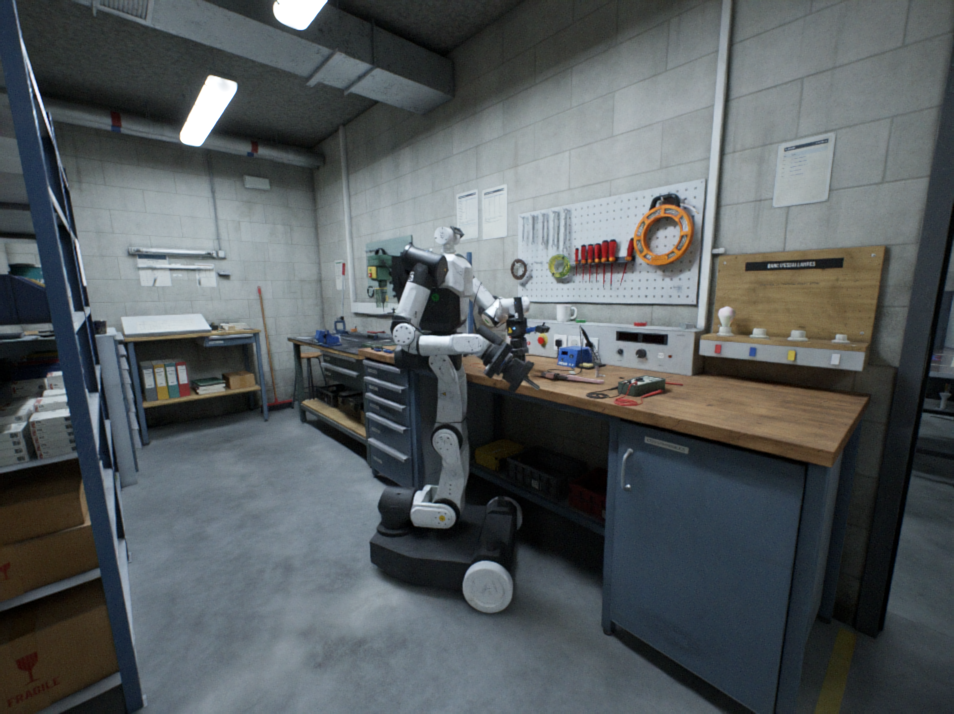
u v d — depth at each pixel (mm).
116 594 1201
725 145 1660
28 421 1165
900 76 1288
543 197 2353
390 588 1783
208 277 4120
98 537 1159
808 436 1031
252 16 1967
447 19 2430
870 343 1401
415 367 1769
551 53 2197
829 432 1057
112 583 1192
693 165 1756
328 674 1386
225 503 2520
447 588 1722
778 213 1560
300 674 1387
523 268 2513
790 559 1048
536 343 2359
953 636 1505
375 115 3548
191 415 4167
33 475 1254
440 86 2703
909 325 1334
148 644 1513
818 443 984
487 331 1426
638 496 1343
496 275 2710
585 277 2200
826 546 1472
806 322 1525
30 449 1124
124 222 3656
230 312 4289
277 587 1798
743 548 1127
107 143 3524
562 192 2255
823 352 1396
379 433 2662
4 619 1178
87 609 1210
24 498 1117
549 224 2329
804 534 1030
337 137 4115
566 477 2182
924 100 1258
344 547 2073
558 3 2129
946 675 1356
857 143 1378
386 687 1338
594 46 2015
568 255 2262
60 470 1294
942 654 1433
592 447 2320
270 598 1733
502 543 1747
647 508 1325
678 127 1781
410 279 1470
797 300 1536
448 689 1329
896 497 1408
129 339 3318
